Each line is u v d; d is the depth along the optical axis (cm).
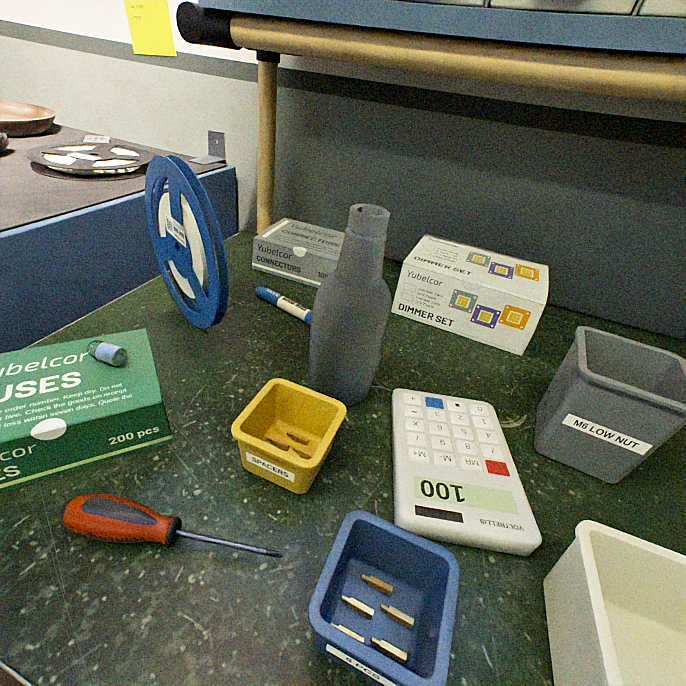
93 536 24.2
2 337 41.7
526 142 51.7
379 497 30.0
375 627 22.8
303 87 59.3
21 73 79.9
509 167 53.9
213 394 36.8
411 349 45.9
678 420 27.8
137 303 47.6
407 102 54.8
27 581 23.2
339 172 63.9
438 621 20.0
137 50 67.0
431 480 29.6
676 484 34.1
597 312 58.9
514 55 32.2
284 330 46.3
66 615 22.1
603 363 35.0
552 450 34.0
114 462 30.0
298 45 38.3
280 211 72.1
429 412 35.6
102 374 30.5
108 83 72.8
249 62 60.7
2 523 25.7
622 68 30.2
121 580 23.7
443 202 59.8
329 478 30.9
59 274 45.3
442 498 28.3
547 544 28.4
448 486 29.3
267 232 56.9
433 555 22.4
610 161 49.3
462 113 52.9
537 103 49.2
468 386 41.6
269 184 64.4
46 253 43.1
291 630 22.6
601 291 57.2
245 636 22.1
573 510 30.9
